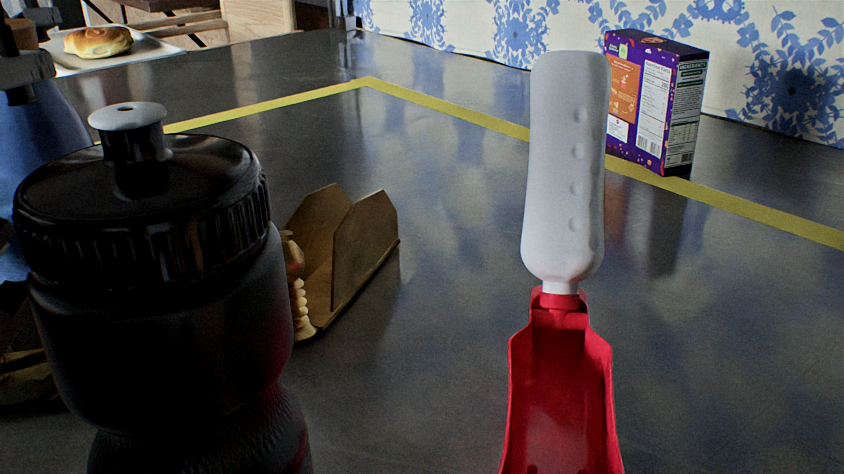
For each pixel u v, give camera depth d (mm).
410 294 569
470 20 1236
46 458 421
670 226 661
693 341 505
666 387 462
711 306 543
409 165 810
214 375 197
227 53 1316
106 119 186
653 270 592
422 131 910
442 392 464
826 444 414
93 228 173
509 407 392
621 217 680
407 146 864
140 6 1971
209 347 193
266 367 211
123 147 189
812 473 395
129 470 216
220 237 186
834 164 781
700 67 716
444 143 870
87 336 184
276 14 1682
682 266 597
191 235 181
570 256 453
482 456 413
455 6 1242
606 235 649
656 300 552
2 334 375
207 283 191
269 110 1005
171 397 194
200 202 181
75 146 505
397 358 496
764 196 713
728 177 757
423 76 1141
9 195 483
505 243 640
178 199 181
